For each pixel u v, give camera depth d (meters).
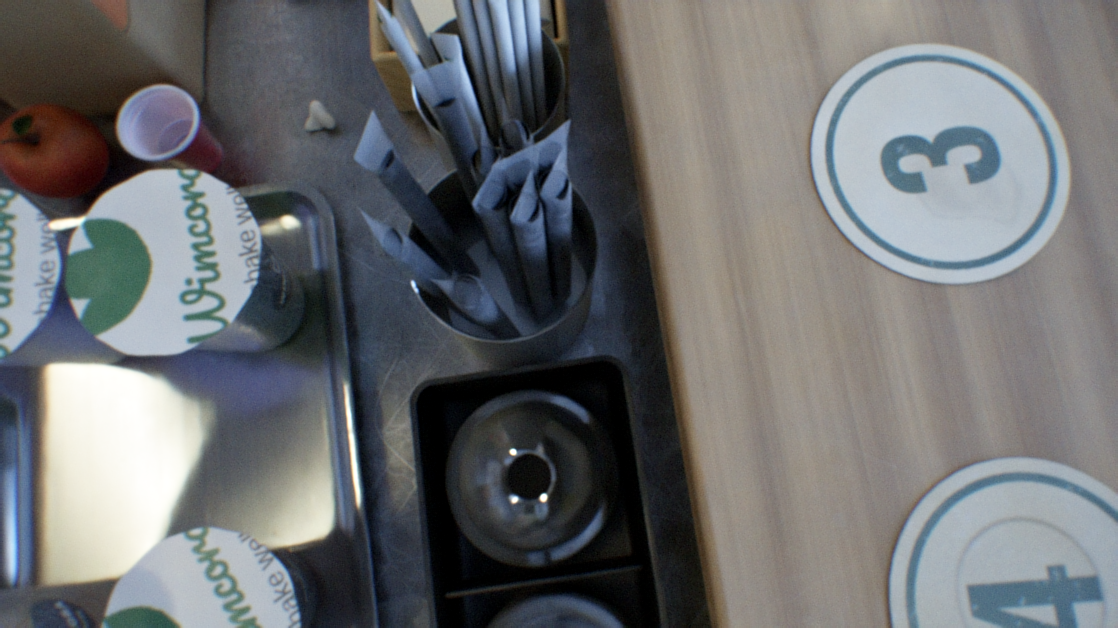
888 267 0.309
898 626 0.278
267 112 0.522
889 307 0.306
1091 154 0.320
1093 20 0.334
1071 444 0.293
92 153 0.476
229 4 0.541
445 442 0.466
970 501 0.287
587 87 0.525
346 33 0.536
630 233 0.501
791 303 0.306
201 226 0.373
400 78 0.476
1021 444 0.293
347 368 0.462
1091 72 0.329
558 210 0.294
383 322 0.488
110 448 0.468
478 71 0.366
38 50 0.440
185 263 0.368
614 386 0.461
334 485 0.462
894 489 0.289
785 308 0.306
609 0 0.344
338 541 0.455
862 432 0.294
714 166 0.320
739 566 0.283
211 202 0.375
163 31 0.476
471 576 0.450
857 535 0.286
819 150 0.320
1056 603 0.279
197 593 0.364
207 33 0.536
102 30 0.425
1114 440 0.293
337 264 0.478
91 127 0.480
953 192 0.316
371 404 0.476
